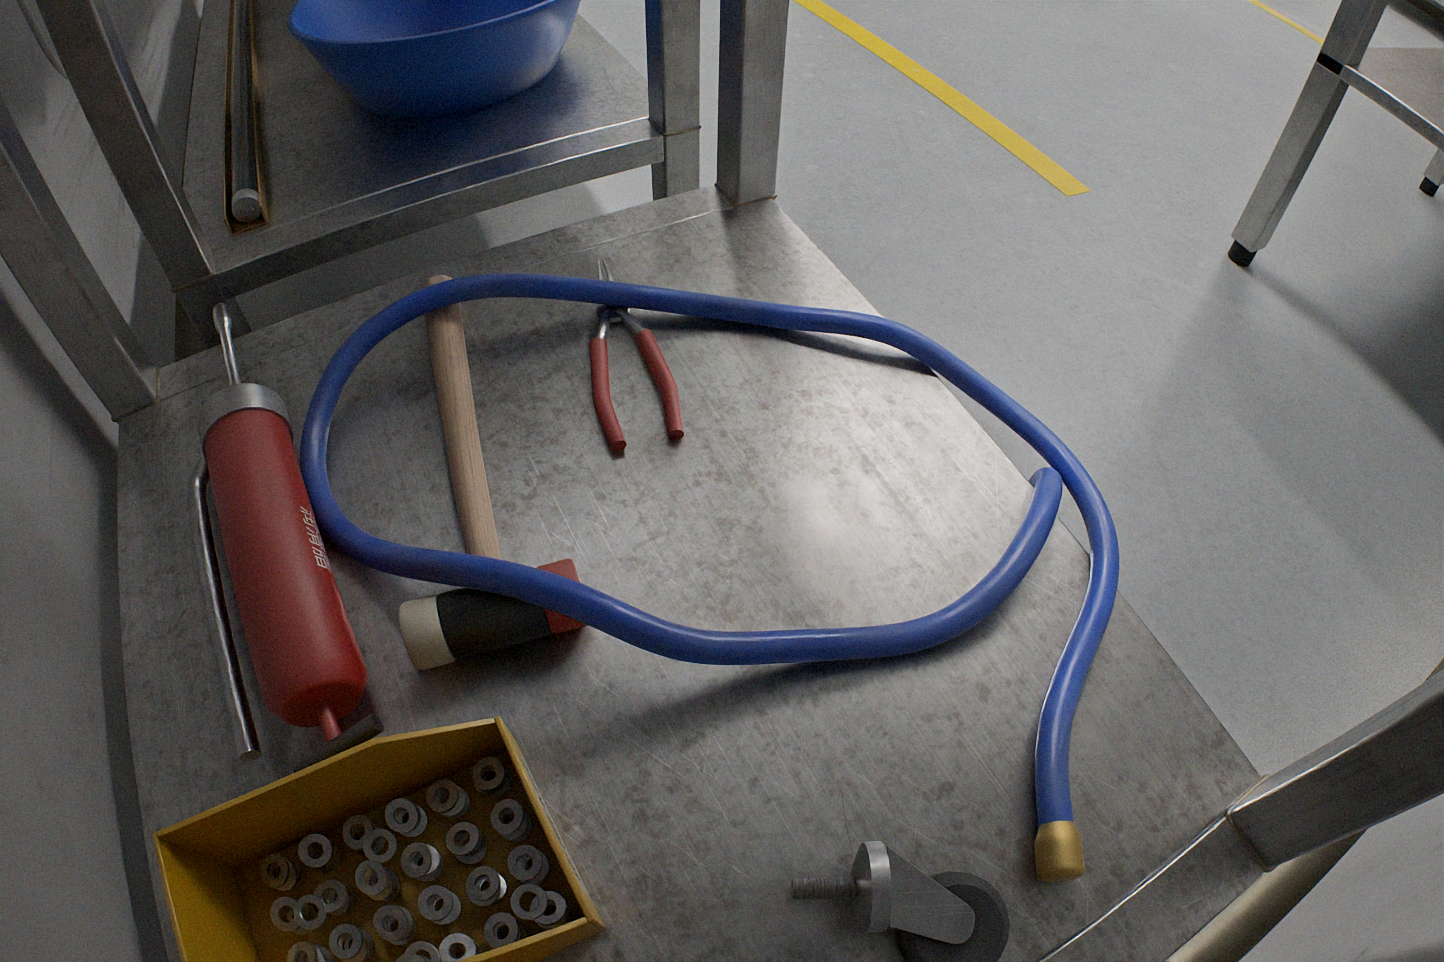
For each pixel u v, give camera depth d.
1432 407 0.834
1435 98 0.701
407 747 0.317
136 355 0.480
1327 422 0.804
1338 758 0.283
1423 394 0.847
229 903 0.299
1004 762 0.376
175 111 0.998
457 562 0.381
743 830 0.355
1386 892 0.359
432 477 0.467
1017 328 0.862
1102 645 0.416
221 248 0.606
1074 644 0.400
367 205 0.637
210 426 0.418
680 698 0.393
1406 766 0.249
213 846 0.295
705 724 0.385
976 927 0.306
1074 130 1.159
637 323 0.538
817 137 1.089
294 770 0.332
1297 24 1.715
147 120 0.479
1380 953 0.297
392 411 0.497
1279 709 0.597
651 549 0.444
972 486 0.478
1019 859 0.347
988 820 0.359
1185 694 0.398
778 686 0.399
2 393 0.374
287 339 0.537
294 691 0.333
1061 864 0.325
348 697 0.357
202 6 1.407
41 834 0.278
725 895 0.336
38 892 0.256
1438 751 0.234
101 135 0.451
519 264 0.589
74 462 0.452
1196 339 0.872
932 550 0.450
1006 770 0.374
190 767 0.351
